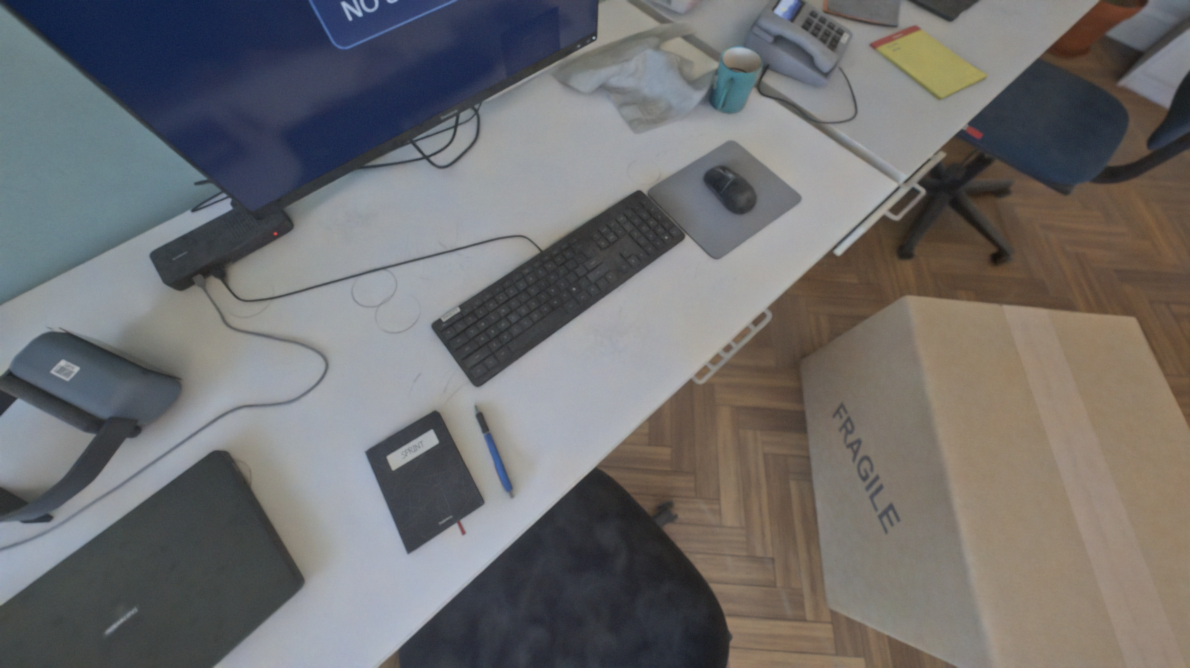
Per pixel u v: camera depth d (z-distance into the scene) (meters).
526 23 0.630
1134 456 0.806
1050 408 0.842
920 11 1.047
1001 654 0.672
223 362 0.636
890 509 0.924
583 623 0.701
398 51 0.535
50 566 0.522
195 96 0.433
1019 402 0.846
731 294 0.702
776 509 1.226
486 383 0.630
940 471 0.803
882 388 0.988
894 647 1.094
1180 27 1.976
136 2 0.362
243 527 0.527
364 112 0.562
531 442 0.596
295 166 0.552
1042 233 1.663
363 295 0.688
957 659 0.729
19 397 0.532
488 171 0.803
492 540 0.544
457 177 0.795
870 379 1.034
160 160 0.711
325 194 0.772
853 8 1.032
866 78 0.938
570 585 0.724
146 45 0.384
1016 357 0.886
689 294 0.700
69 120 0.607
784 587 1.145
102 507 0.551
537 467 0.582
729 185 0.752
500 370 0.629
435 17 0.536
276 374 0.630
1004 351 0.891
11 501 0.536
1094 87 1.298
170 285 0.663
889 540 0.917
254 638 0.496
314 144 0.548
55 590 0.496
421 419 0.595
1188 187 1.779
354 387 0.624
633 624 0.703
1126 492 0.778
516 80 0.692
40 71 0.557
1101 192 1.758
